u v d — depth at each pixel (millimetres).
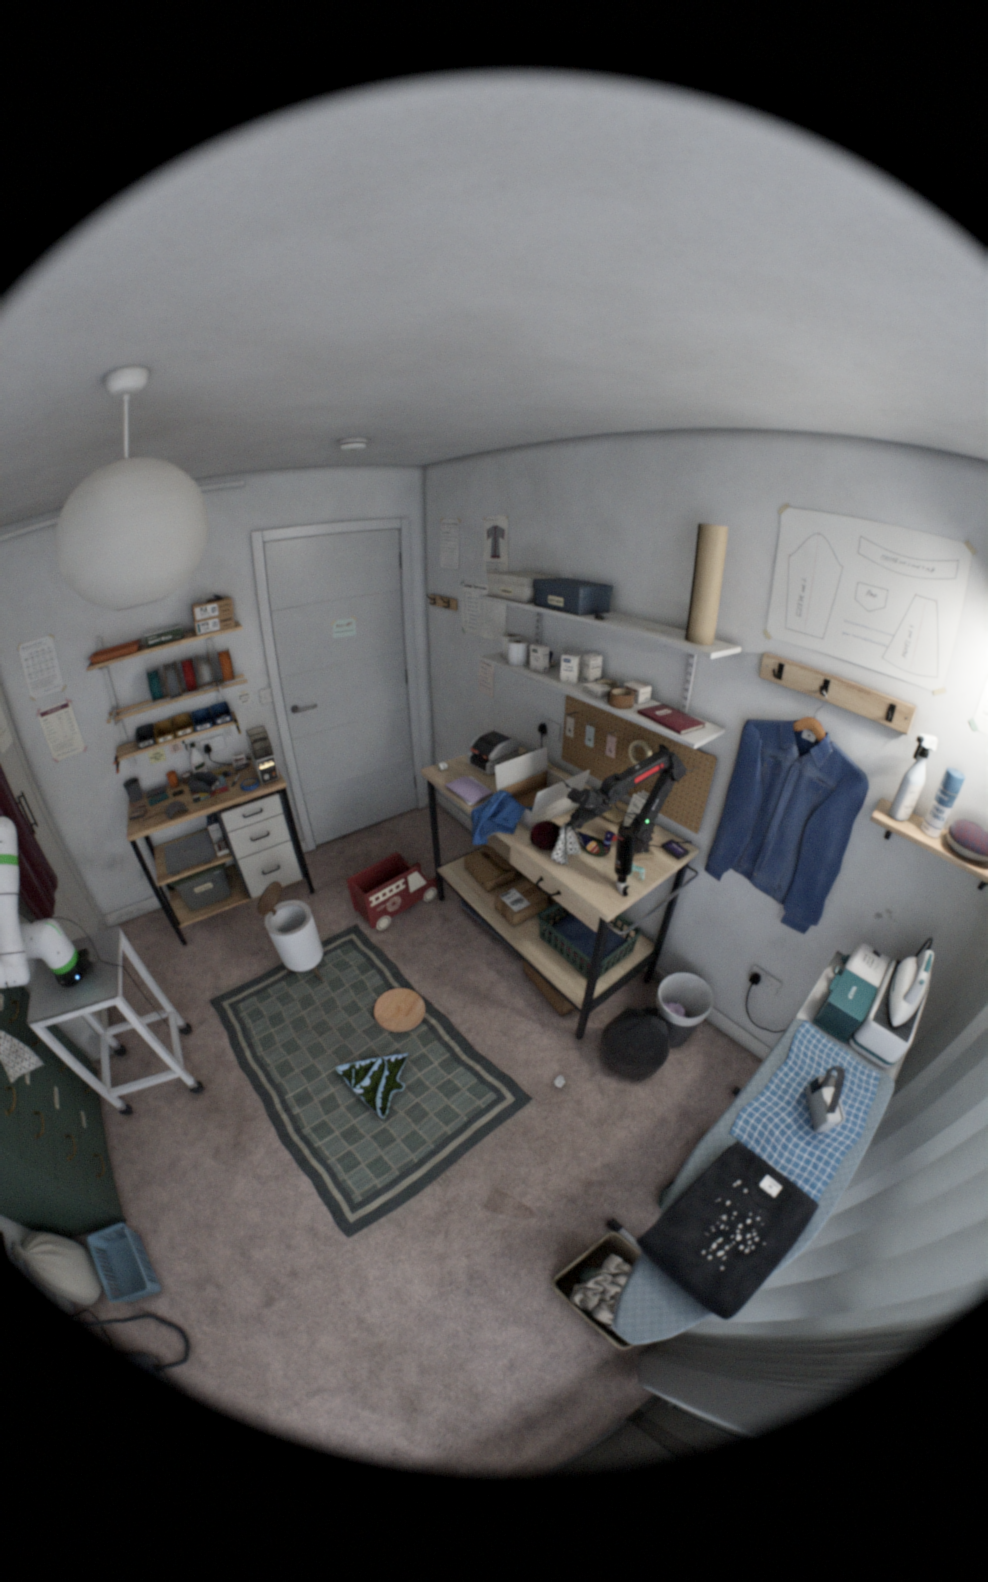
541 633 2209
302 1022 1951
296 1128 1484
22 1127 687
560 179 222
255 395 832
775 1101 903
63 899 1684
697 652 1357
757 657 1415
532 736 2506
